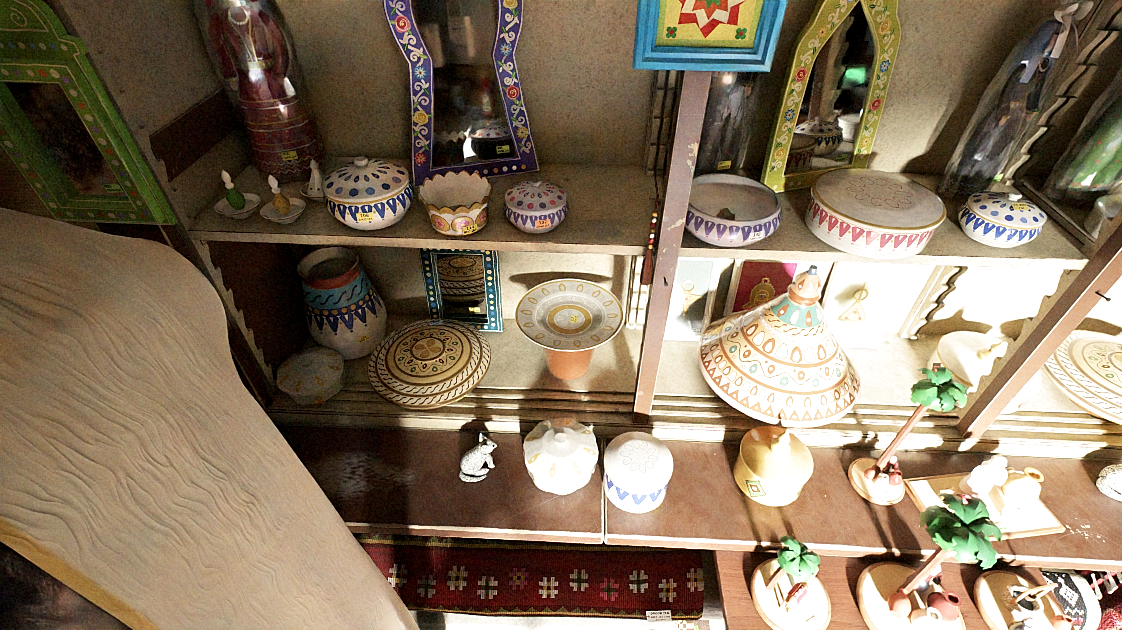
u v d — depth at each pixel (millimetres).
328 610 563
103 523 315
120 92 749
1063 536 988
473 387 1087
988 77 929
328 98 1002
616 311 1137
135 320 355
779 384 997
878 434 1100
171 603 360
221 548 411
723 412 1146
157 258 399
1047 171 1036
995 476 987
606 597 1130
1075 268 849
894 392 1183
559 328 1119
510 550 1174
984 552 712
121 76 759
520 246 867
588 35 911
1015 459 1107
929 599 897
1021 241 833
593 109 993
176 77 859
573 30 907
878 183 874
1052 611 915
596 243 859
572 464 999
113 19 744
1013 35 885
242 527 427
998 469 978
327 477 1060
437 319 1229
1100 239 823
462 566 1149
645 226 898
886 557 980
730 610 922
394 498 1028
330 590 571
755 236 815
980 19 872
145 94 801
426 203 834
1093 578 1254
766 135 1011
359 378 1198
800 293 971
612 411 1137
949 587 956
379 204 839
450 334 1166
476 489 1044
